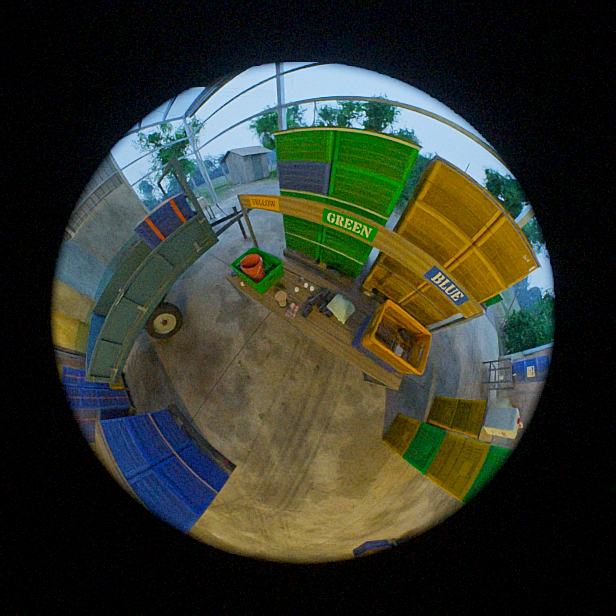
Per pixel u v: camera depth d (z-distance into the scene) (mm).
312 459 797
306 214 574
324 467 744
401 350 617
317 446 870
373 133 236
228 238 2170
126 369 937
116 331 439
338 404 1066
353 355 789
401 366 542
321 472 713
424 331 566
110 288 602
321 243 1382
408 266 464
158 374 1049
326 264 1642
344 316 874
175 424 709
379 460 719
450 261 590
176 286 1684
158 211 474
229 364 1216
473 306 294
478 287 472
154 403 848
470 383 911
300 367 1230
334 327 870
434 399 955
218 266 1820
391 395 1064
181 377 1090
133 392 805
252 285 918
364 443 851
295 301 951
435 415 785
